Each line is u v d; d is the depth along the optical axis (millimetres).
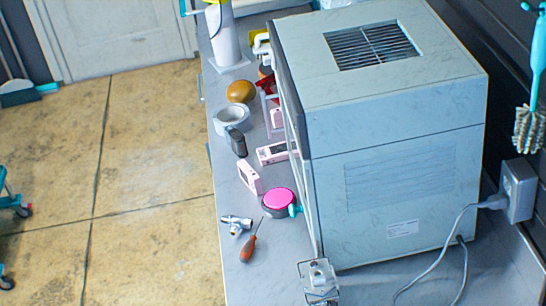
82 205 3050
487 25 1195
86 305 2522
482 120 1117
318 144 1100
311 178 1145
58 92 4023
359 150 1120
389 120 1089
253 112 1863
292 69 1176
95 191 3133
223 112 1829
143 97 3788
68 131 3619
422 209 1233
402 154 1137
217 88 2006
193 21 3918
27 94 3951
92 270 2680
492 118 1273
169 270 2614
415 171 1169
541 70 931
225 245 1442
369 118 1080
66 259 2759
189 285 2530
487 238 1326
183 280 2557
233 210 1534
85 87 4014
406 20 1263
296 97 1097
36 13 3737
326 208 1195
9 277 2630
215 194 1593
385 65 1136
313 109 1059
